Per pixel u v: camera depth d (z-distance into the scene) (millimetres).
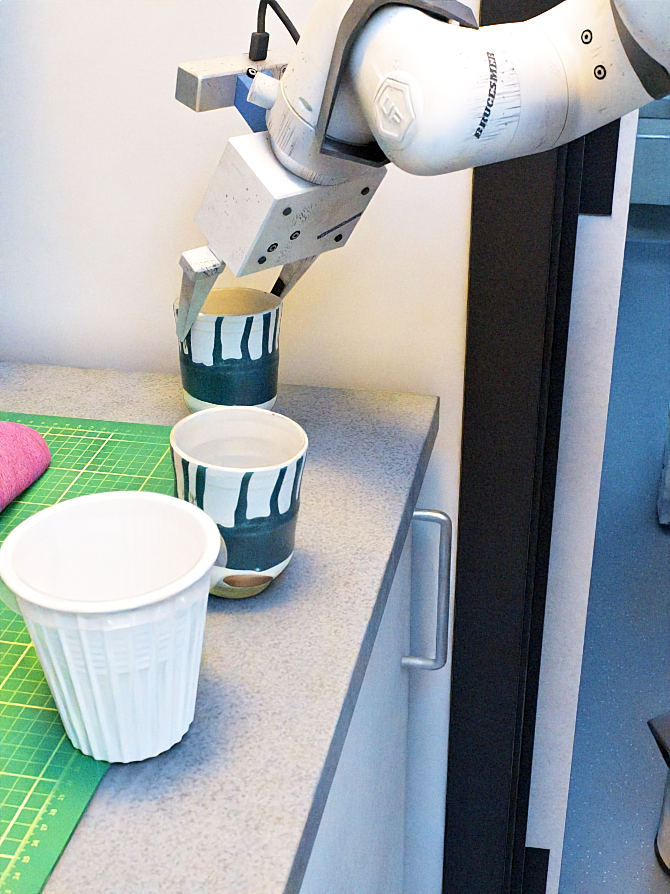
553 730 1316
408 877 1276
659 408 3051
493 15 857
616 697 2073
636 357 3330
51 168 993
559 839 1386
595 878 1726
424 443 921
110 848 567
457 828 1215
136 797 596
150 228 999
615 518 2588
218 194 794
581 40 689
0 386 1019
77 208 1004
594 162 1030
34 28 942
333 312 999
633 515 2598
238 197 780
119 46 935
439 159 651
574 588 1229
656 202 4061
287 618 725
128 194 989
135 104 953
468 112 639
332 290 990
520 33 681
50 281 1041
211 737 633
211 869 555
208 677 677
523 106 667
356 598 742
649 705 2054
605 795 1870
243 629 716
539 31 692
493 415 999
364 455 904
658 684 2102
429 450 954
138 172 979
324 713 649
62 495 851
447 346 992
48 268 1036
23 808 586
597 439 1149
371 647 741
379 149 745
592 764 1930
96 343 1059
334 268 981
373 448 914
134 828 578
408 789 1220
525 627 1102
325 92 710
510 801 1200
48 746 624
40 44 947
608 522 2574
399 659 1047
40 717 644
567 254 980
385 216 952
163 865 557
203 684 671
